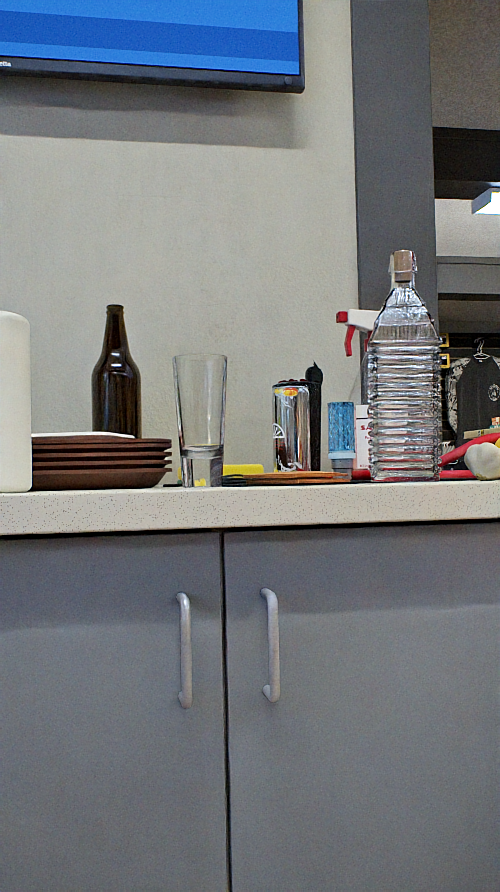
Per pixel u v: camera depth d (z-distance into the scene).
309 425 1.202
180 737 0.836
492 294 5.211
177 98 1.409
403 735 0.877
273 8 1.371
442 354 6.182
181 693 0.831
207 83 1.350
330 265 1.444
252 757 0.848
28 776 0.808
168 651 0.837
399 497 0.856
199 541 0.847
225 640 0.855
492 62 3.286
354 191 1.458
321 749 0.861
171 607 0.840
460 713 0.889
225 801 0.842
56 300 1.358
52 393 1.351
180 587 0.842
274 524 0.832
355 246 1.454
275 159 1.435
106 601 0.828
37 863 0.806
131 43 1.327
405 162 1.466
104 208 1.379
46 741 0.812
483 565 0.901
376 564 0.880
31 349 1.348
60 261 1.362
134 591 0.834
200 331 1.398
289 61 1.372
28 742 0.809
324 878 0.856
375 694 0.874
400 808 0.873
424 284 1.463
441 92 3.465
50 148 1.367
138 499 0.809
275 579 0.860
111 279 1.376
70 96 1.377
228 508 0.824
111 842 0.819
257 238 1.423
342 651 0.869
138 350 1.379
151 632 0.835
